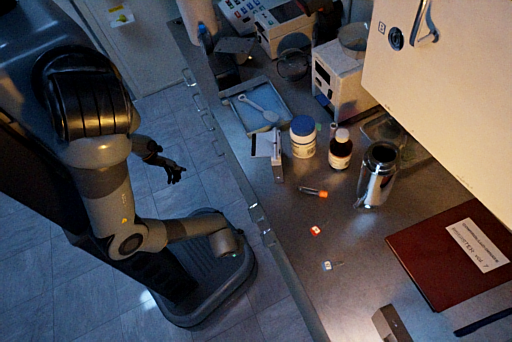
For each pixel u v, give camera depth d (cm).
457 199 78.2
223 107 105.9
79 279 176.3
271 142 81.3
